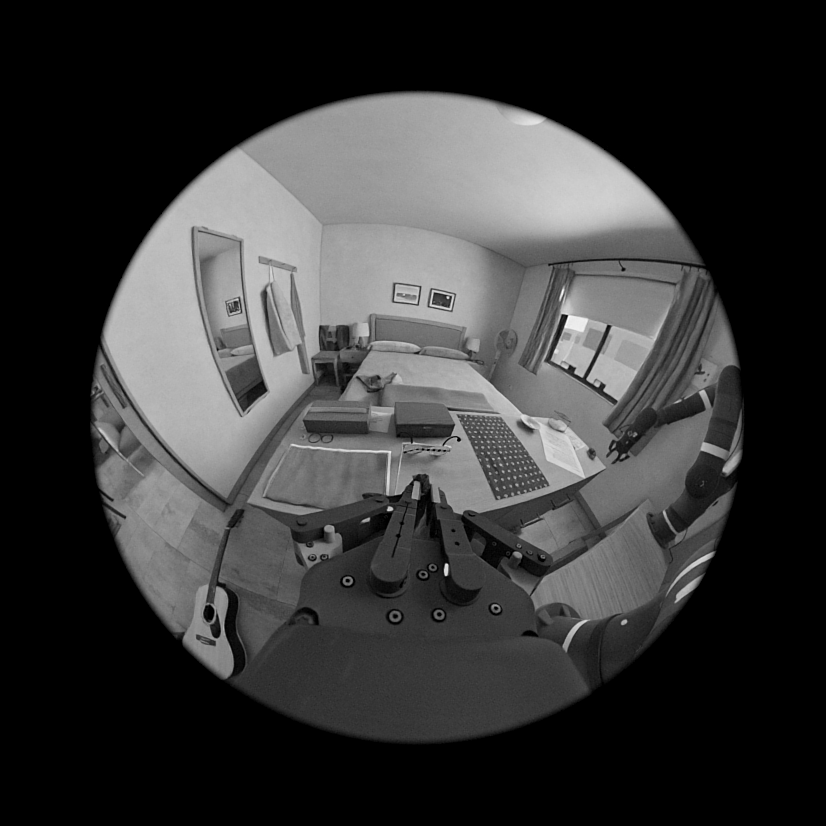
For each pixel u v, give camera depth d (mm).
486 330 2278
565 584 163
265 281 708
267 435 1111
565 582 166
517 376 2152
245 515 607
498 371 2633
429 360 1839
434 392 1012
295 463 312
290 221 583
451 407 859
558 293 1096
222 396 605
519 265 1560
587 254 621
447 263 1599
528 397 1937
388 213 951
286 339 1013
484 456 436
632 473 580
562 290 1047
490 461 422
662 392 338
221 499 549
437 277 1727
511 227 828
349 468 336
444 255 1522
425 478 133
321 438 394
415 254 1496
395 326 2080
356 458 362
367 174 384
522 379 2048
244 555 427
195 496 485
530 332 1795
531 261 1330
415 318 2051
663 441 362
